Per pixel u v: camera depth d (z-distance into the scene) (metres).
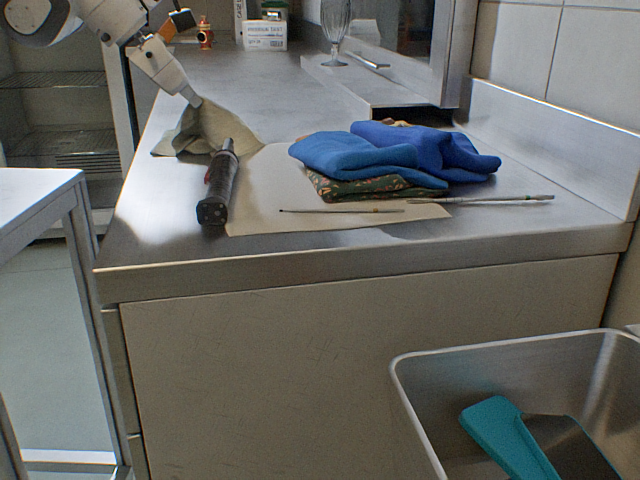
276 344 0.588
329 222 0.608
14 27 0.745
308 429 0.652
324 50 2.089
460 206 0.658
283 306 0.568
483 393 0.521
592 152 0.659
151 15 2.709
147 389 0.578
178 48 2.230
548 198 0.671
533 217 0.628
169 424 0.605
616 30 0.627
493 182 0.739
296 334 0.587
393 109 1.168
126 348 0.560
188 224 0.605
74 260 1.019
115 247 0.551
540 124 0.757
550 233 0.599
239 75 1.588
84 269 1.035
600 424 0.554
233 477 0.661
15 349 1.870
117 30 0.762
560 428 0.495
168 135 0.904
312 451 0.669
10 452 0.789
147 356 0.560
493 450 0.455
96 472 1.273
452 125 1.037
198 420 0.611
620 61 0.625
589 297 0.653
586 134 0.666
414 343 0.628
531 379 0.528
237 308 0.558
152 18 2.716
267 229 0.590
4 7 0.728
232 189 0.704
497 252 0.596
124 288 0.522
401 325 0.612
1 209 0.805
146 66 0.741
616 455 0.537
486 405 0.502
